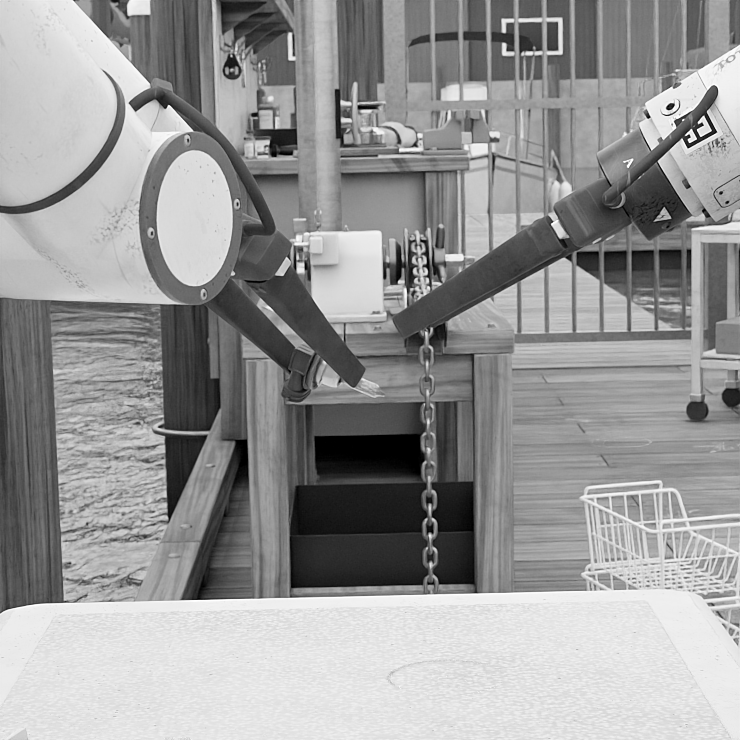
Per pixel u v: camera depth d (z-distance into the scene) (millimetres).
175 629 1544
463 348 3427
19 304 2806
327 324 1088
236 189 883
